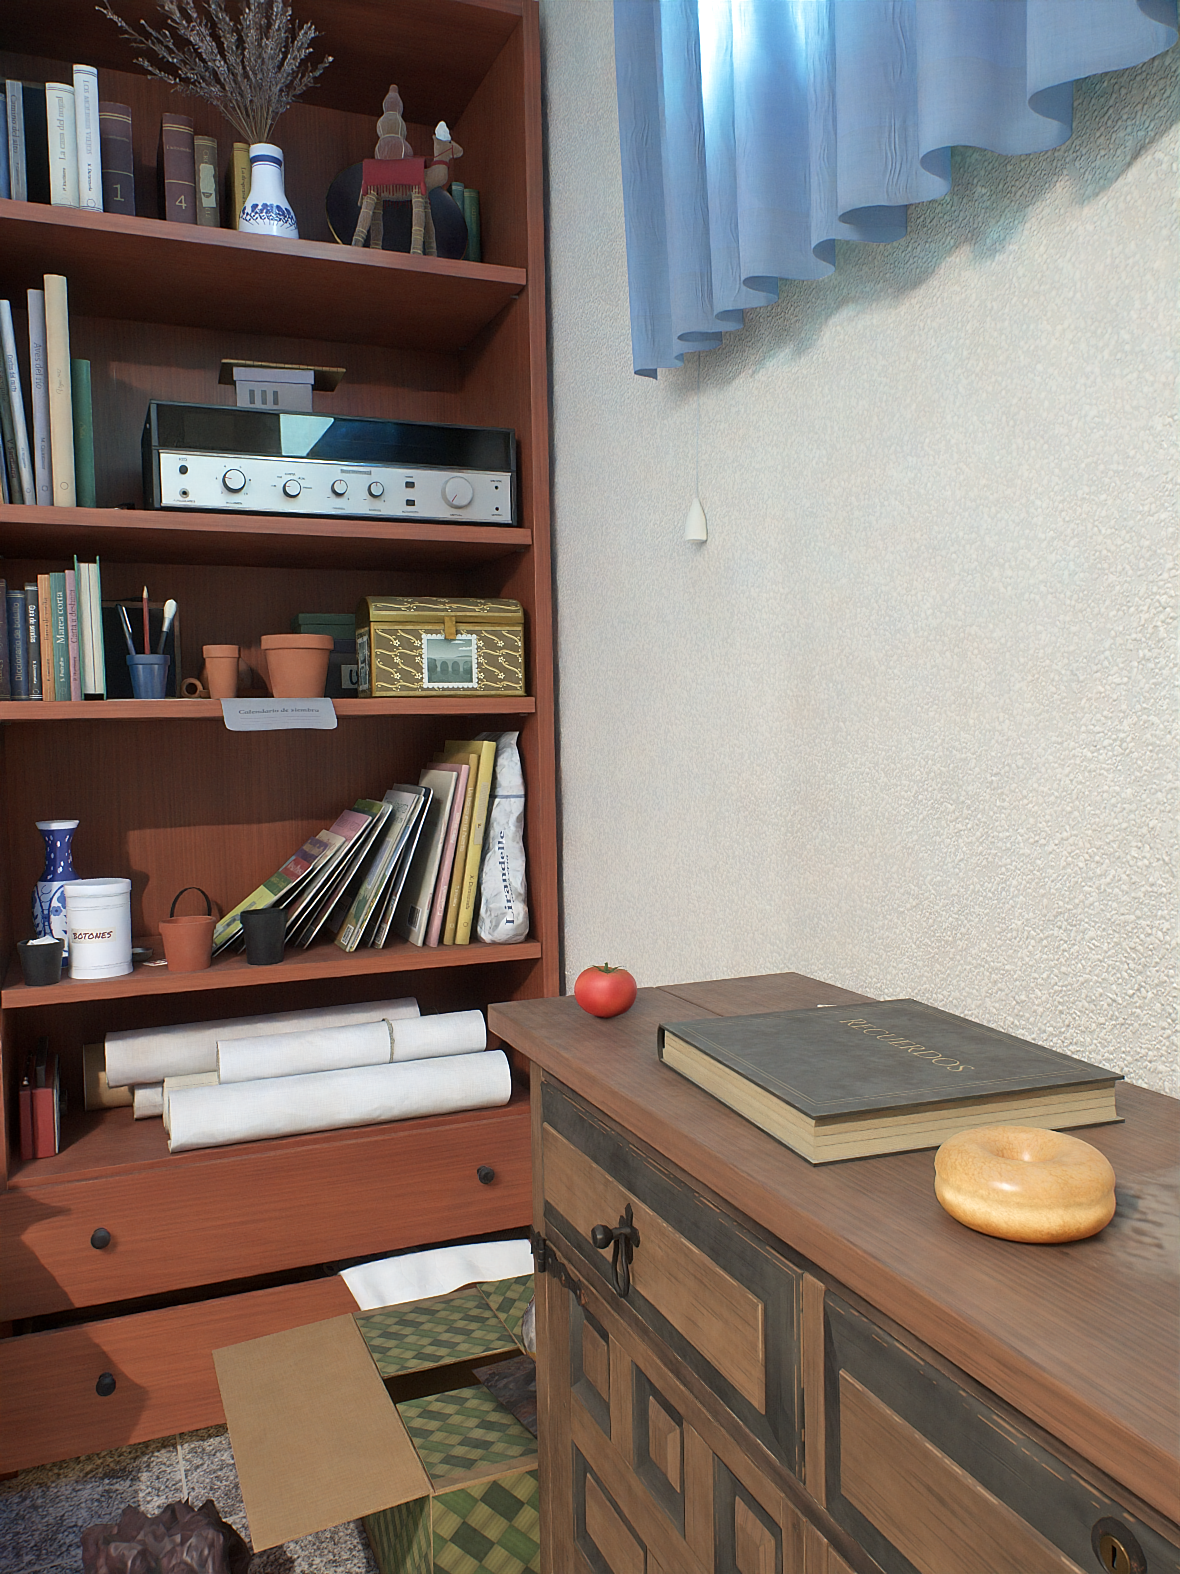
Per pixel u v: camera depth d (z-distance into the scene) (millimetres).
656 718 1718
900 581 1200
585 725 1960
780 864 1426
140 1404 1765
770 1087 823
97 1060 2044
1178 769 905
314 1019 2047
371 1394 1483
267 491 1871
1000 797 1081
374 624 1923
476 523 2011
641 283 1517
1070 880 1008
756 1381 778
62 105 1737
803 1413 752
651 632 1723
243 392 1993
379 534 1913
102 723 2139
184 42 2025
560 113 1962
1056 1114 827
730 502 1503
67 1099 2034
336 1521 1257
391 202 1984
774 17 1207
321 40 2025
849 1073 853
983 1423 592
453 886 2029
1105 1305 579
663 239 1514
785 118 1215
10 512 1716
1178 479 896
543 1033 1110
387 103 1938
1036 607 1032
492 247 2146
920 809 1184
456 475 1982
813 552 1339
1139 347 924
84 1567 1446
